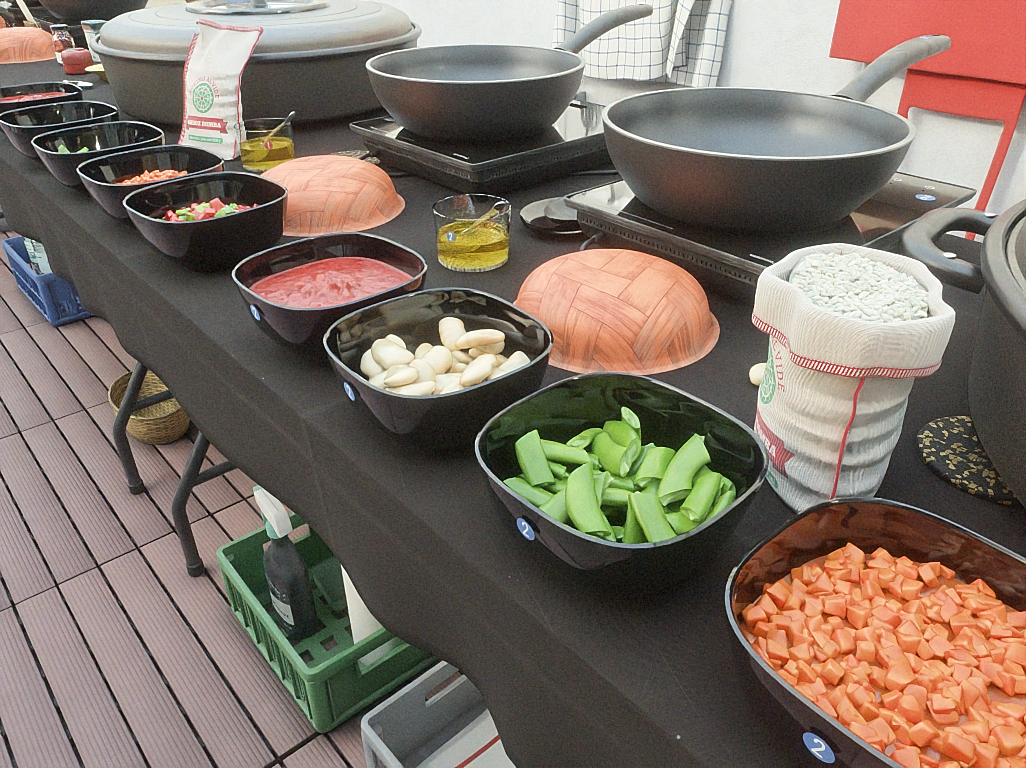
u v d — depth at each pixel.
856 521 0.409
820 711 0.299
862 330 0.417
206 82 1.184
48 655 1.325
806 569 0.393
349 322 0.591
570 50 1.176
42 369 2.145
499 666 0.492
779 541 0.387
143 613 1.403
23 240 2.548
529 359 0.594
